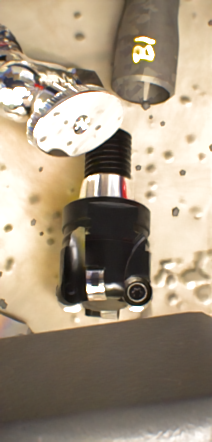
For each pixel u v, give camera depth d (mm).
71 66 441
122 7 447
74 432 110
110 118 402
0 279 419
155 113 433
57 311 413
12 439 110
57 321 412
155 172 426
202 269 413
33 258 420
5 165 432
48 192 427
